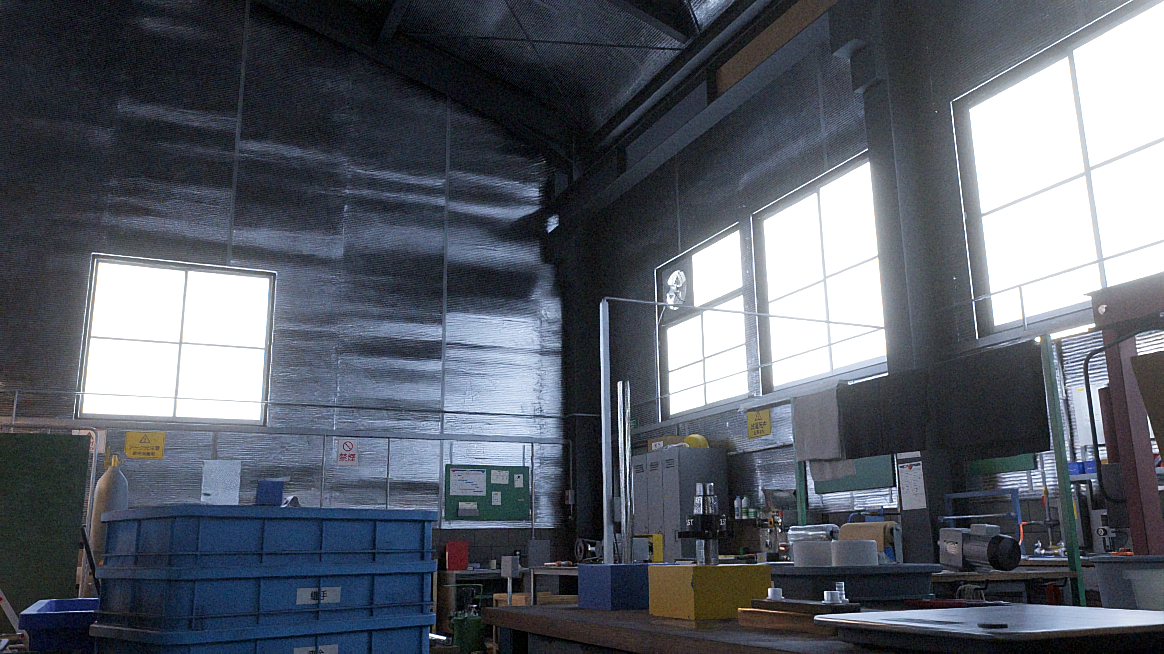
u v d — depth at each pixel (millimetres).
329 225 11047
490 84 12155
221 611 1642
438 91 12016
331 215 11083
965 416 3989
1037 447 3726
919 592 1252
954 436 4059
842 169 7951
